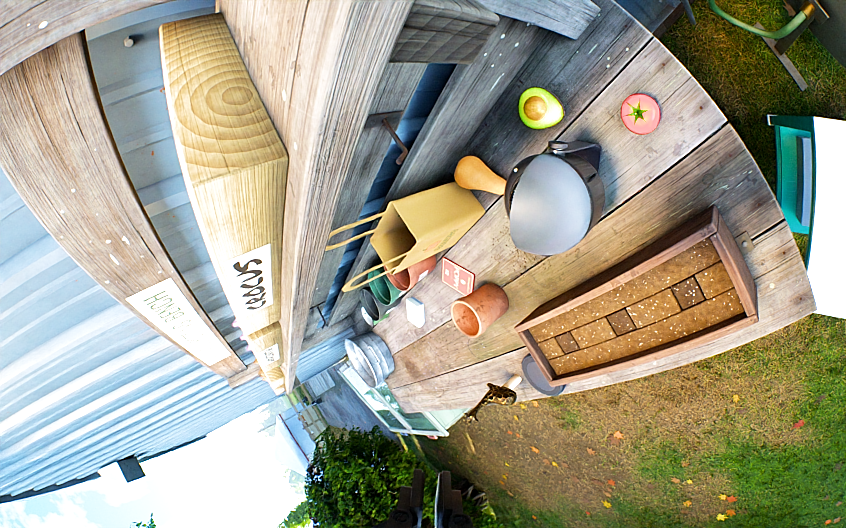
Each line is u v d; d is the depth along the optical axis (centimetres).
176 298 49.1
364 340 144.5
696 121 31.9
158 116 29.3
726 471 104.9
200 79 13.6
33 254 24.3
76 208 20.8
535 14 30.8
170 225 46.7
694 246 32.8
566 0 30.1
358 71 9.7
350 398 706.2
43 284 30.4
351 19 7.5
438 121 52.4
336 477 297.9
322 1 7.6
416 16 9.6
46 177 15.4
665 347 39.2
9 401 33.3
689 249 33.4
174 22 14.5
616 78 38.3
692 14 60.0
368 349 140.8
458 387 110.1
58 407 58.0
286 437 1044.8
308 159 12.6
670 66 31.2
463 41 12.1
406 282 93.1
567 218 36.7
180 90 12.8
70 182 18.3
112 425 109.5
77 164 17.8
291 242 19.2
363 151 48.3
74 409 67.8
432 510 234.2
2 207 16.1
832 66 28.2
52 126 13.0
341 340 309.8
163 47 13.4
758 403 89.1
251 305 27.5
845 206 21.0
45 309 33.7
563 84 45.4
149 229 32.0
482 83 48.4
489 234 72.2
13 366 30.3
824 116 40.4
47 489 102.1
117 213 26.1
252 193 14.6
